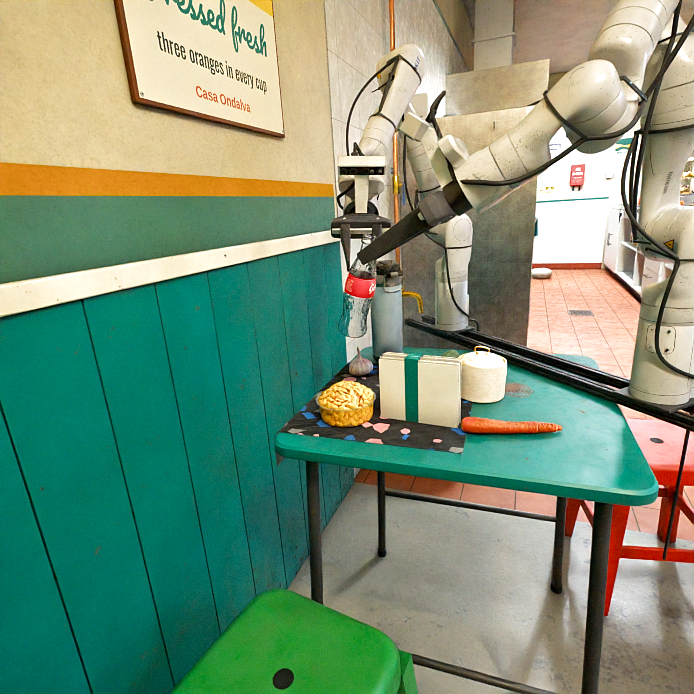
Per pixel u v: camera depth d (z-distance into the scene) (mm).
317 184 1440
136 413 797
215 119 948
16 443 608
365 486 1871
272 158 1185
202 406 962
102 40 706
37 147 623
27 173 612
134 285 767
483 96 3263
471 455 716
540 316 4358
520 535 1546
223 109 969
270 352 1209
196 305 926
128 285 755
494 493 1775
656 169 713
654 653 1125
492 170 587
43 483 646
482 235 2255
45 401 642
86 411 704
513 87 3180
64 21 648
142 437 812
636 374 813
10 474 603
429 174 1178
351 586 1381
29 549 633
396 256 2229
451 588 1351
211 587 1032
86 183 694
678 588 1303
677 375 767
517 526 1589
